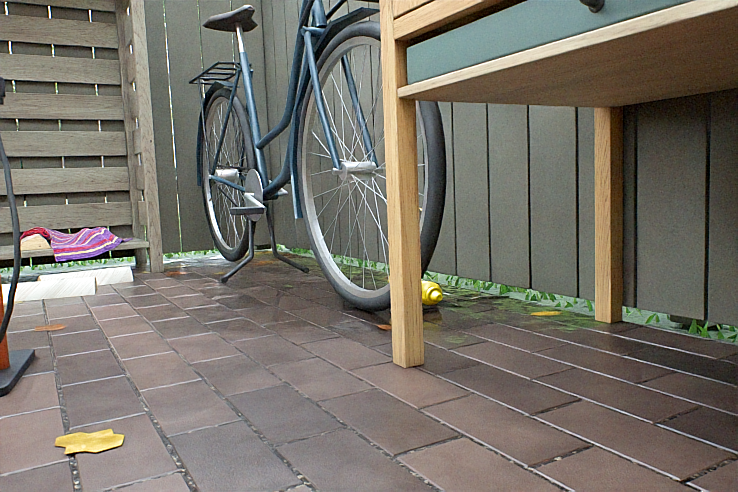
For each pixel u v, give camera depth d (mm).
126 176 2658
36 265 2789
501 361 1026
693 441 693
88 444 751
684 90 1019
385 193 2077
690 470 626
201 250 2867
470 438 729
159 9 2702
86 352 1202
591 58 706
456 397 866
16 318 1570
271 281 2016
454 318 1362
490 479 624
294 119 1727
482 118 1612
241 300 1692
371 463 671
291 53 2671
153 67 2706
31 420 844
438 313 1420
